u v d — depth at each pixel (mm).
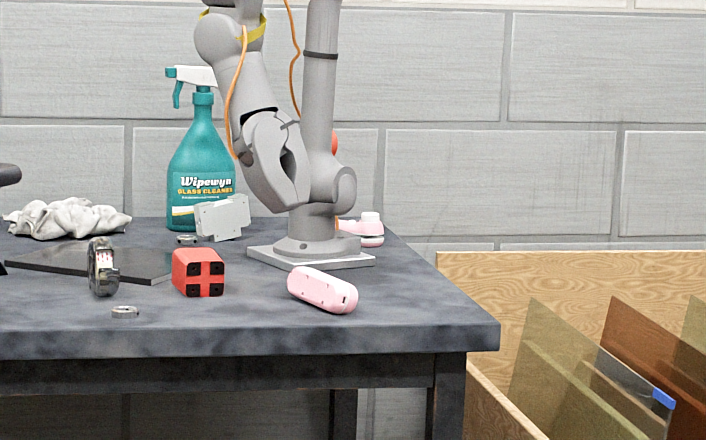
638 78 2840
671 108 2862
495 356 2856
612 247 2893
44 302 2110
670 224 2903
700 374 2823
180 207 2589
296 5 2711
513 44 2789
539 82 2810
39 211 2536
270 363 2083
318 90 2348
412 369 2119
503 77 2798
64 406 2774
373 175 2791
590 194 2866
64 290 2180
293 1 2709
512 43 2788
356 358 2103
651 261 2872
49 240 2506
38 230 2481
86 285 2214
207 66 2704
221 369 2074
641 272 2873
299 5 2712
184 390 2070
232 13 2147
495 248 2856
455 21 2763
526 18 2784
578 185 2859
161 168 2723
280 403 2840
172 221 2596
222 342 2020
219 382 2076
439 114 2790
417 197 2812
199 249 2203
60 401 2771
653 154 2872
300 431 2857
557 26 2796
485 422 2558
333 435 2794
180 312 2081
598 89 2831
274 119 2130
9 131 2667
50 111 2672
